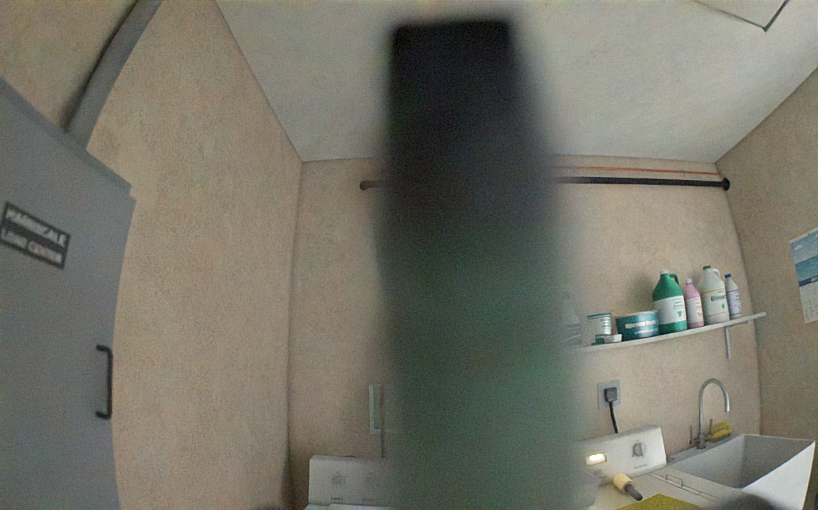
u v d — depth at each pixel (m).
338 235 1.625
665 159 1.753
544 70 1.198
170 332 0.693
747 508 0.088
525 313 0.051
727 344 1.371
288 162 1.554
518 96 0.065
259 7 0.881
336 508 0.968
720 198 1.669
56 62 0.338
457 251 0.055
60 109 0.371
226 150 0.996
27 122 0.242
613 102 1.342
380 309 0.058
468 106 0.063
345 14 0.954
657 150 1.679
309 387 1.397
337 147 1.665
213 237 0.925
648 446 1.071
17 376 0.211
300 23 0.967
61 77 0.358
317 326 1.486
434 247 0.056
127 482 0.434
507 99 0.064
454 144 0.061
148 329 0.615
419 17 0.082
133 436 0.496
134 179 0.592
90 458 0.291
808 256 1.041
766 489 0.642
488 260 0.054
